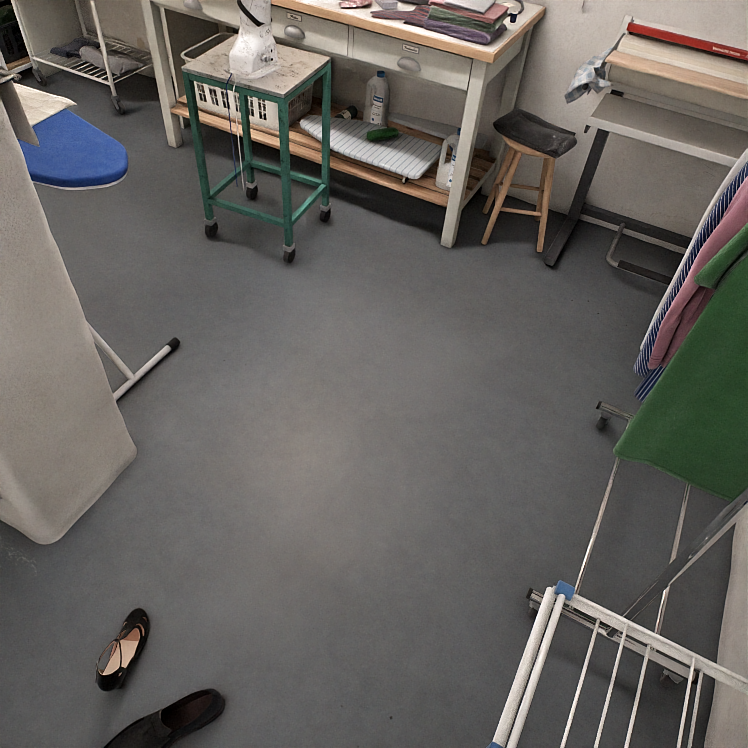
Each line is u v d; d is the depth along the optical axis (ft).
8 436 4.837
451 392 7.452
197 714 4.885
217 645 5.350
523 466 6.805
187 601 5.585
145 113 11.550
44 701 4.971
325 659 5.332
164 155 10.605
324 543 6.048
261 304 8.267
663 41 7.384
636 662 5.482
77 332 5.074
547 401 7.457
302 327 8.026
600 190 9.670
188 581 5.708
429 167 9.140
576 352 8.050
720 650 5.577
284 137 7.439
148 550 5.881
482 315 8.408
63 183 4.882
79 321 5.043
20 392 4.772
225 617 5.513
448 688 5.240
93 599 5.540
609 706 5.225
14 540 5.857
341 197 10.094
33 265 4.409
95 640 5.309
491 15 7.108
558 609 2.670
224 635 5.409
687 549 4.059
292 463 6.637
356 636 5.478
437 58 7.570
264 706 5.057
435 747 4.940
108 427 5.961
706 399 3.602
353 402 7.251
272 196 9.984
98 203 9.553
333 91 10.792
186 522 6.099
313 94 11.022
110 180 4.977
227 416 6.996
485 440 7.008
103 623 5.408
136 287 8.330
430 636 5.520
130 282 8.389
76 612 5.454
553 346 8.096
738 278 2.996
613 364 7.948
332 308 8.305
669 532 6.374
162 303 8.156
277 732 4.938
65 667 5.150
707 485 3.998
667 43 7.396
